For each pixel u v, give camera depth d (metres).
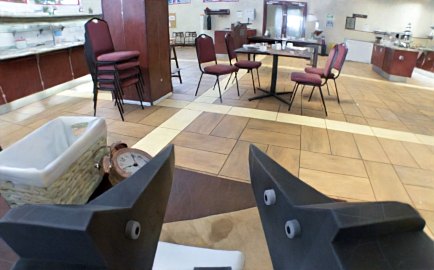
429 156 1.947
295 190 0.081
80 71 4.388
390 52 5.242
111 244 0.059
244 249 0.363
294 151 2.098
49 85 3.737
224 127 2.562
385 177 1.681
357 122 2.719
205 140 2.293
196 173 0.566
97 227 0.052
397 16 7.330
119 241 0.063
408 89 4.560
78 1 6.849
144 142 2.252
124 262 0.066
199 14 10.062
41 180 0.319
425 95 4.142
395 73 5.191
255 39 4.746
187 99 3.437
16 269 0.051
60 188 0.364
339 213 0.050
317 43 4.392
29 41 5.549
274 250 0.090
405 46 4.948
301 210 0.066
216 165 1.907
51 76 3.741
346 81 4.827
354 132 2.456
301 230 0.066
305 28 8.856
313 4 8.290
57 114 2.985
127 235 0.067
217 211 0.451
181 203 0.471
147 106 3.183
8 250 0.331
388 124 2.677
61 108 3.212
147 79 3.055
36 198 0.354
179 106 3.167
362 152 2.056
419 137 2.334
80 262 0.054
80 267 0.053
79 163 0.422
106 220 0.056
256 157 0.108
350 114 2.966
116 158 0.468
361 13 7.766
